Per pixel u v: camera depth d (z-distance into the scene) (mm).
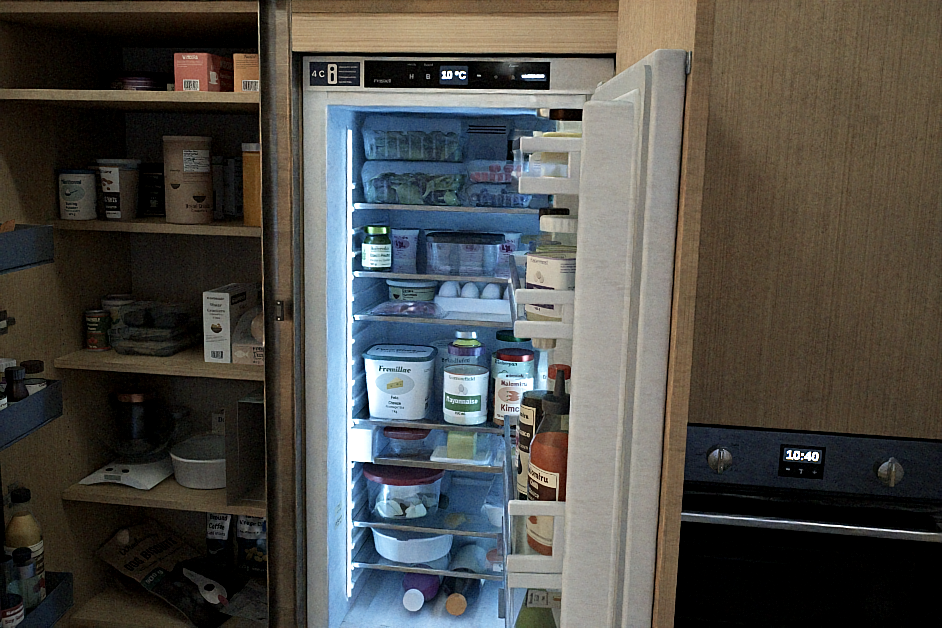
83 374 2115
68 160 2016
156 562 2183
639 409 1001
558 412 1125
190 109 1967
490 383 2150
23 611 1599
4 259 1494
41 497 1981
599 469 1069
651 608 1043
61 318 2020
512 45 1537
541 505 1108
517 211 1759
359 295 1881
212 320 1987
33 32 1875
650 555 1030
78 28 1872
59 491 2045
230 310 1983
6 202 1819
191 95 1653
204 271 2270
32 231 1581
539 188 1042
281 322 1719
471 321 1810
